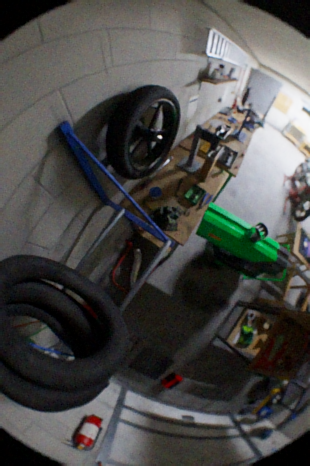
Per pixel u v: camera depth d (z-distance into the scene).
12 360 0.104
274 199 2.189
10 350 0.116
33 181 0.378
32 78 0.112
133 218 0.806
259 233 1.140
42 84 0.156
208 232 1.272
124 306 0.635
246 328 1.288
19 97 0.130
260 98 2.168
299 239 1.354
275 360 0.644
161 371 1.413
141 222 0.799
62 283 0.573
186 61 0.445
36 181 0.391
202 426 0.604
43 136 0.305
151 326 1.582
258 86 1.832
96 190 0.723
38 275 0.470
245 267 1.442
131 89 0.435
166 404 1.077
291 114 2.272
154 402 1.078
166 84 0.548
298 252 1.298
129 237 1.794
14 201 0.339
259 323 1.295
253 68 1.366
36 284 0.489
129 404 0.890
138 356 1.439
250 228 1.188
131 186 1.088
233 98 1.820
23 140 0.247
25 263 0.401
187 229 1.022
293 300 1.591
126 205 1.077
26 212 0.415
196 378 1.298
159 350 1.472
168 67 0.431
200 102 1.020
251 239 1.111
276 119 2.943
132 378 1.306
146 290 1.727
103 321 0.514
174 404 1.111
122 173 0.680
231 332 1.297
